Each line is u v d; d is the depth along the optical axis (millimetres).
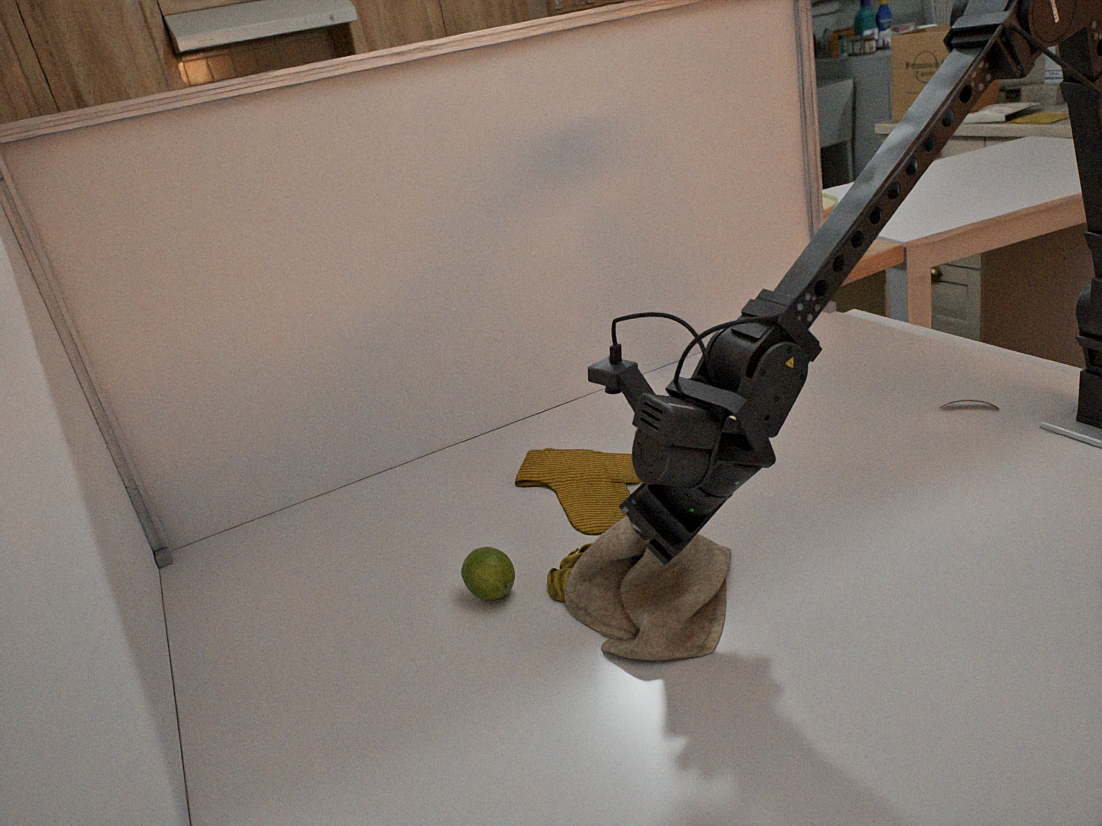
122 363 1120
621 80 1318
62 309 1054
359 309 1238
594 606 911
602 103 1315
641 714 777
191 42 3535
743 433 743
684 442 729
